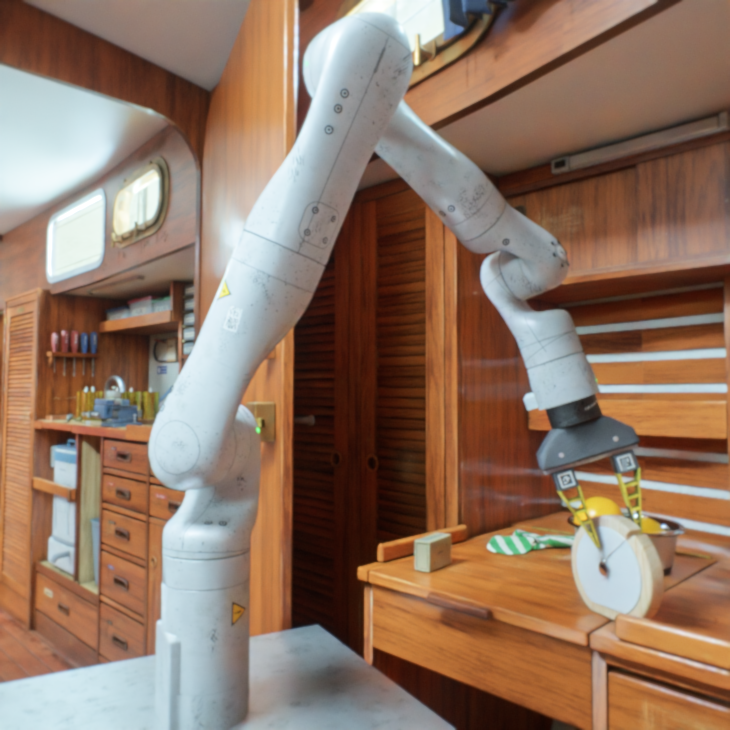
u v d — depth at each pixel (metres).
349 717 0.674
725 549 1.095
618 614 0.695
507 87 0.911
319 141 0.610
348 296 1.416
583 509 0.764
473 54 0.963
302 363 1.532
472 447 1.222
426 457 1.239
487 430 1.258
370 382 1.355
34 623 2.761
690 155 1.053
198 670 0.641
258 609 1.067
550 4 0.839
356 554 1.365
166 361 3.054
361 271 1.387
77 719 0.668
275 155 1.029
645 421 1.183
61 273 2.765
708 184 1.032
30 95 1.908
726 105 0.994
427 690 1.052
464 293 1.221
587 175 1.176
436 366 1.229
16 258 3.239
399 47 0.609
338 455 1.433
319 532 1.460
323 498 1.451
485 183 0.717
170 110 1.718
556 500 1.434
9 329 3.125
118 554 2.208
